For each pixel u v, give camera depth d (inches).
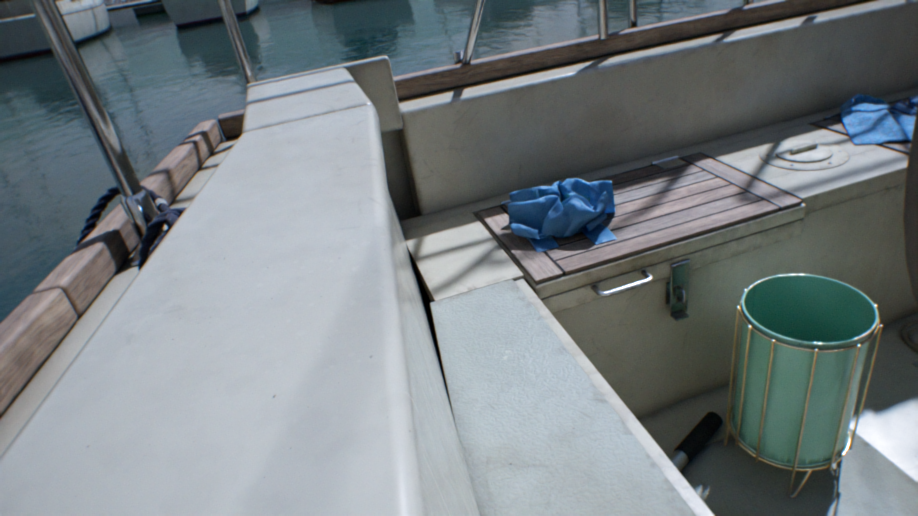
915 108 55.20
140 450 11.39
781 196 46.19
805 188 46.97
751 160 53.09
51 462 11.44
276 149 27.72
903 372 51.15
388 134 51.96
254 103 37.26
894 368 51.71
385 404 11.59
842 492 42.08
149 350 14.40
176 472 10.76
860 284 52.72
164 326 15.28
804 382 37.45
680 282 44.35
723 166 52.59
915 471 42.73
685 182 50.80
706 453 46.76
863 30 58.61
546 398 30.74
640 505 24.52
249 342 14.10
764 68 56.93
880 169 48.06
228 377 13.03
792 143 54.21
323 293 15.61
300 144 27.87
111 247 28.96
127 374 13.65
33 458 11.61
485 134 51.03
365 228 18.74
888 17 58.87
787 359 37.22
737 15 57.22
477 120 50.25
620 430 28.18
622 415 29.31
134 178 29.03
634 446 27.23
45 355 23.01
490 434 29.12
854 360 36.00
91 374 13.85
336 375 12.57
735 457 46.03
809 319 43.38
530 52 52.54
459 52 51.90
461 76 51.53
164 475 10.74
